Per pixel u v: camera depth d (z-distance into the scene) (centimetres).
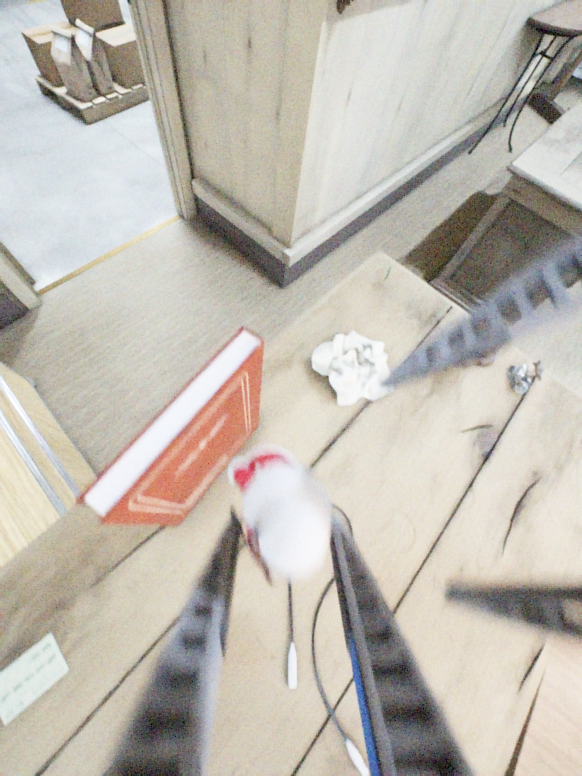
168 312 176.2
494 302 11.4
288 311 185.7
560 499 60.3
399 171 210.4
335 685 44.9
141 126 246.0
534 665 48.5
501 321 11.2
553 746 54.7
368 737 8.0
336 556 12.8
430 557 53.4
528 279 10.7
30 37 216.5
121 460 26.6
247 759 40.7
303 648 46.3
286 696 43.8
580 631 9.0
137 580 47.6
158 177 222.8
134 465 26.5
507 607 10.5
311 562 10.2
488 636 49.5
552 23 199.4
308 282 196.8
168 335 170.0
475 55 182.2
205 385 30.3
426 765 7.6
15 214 194.1
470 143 282.7
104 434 144.6
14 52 272.4
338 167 153.9
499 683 47.0
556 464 63.3
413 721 8.7
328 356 63.6
